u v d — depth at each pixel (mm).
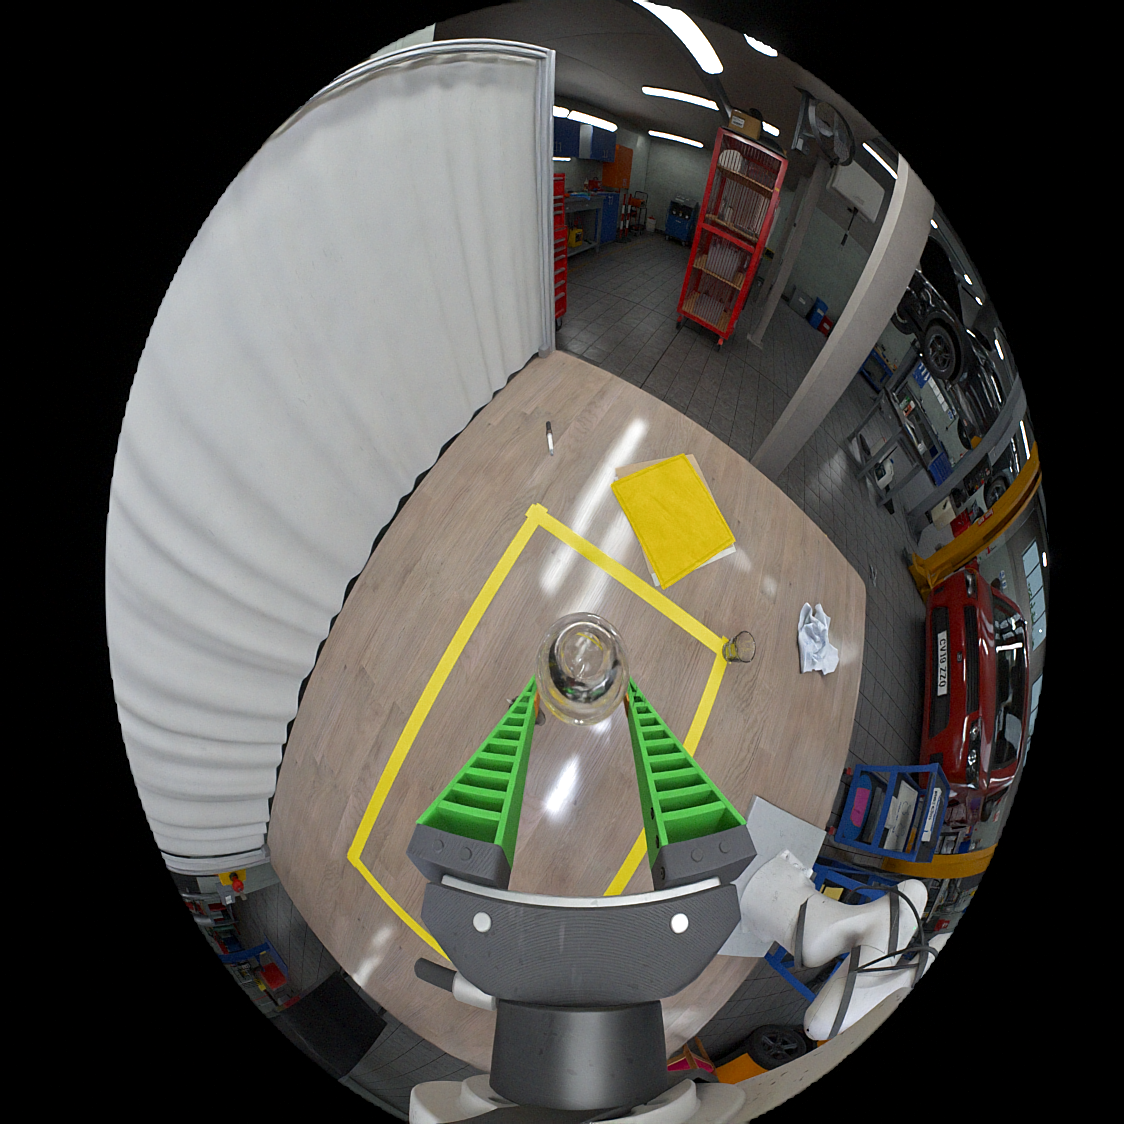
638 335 2077
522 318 590
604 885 342
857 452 1966
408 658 448
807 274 2737
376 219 157
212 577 140
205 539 118
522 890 333
